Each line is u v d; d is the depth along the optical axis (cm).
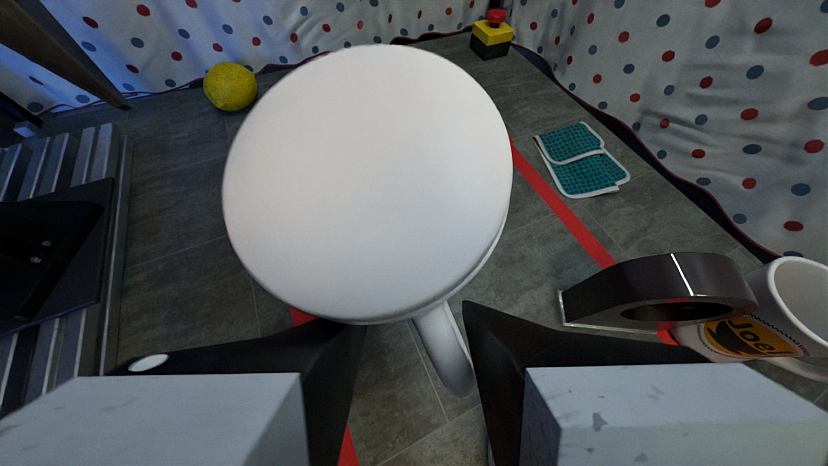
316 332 6.7
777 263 24.2
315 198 6.7
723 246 38.8
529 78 58.5
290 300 6.5
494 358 6.2
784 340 23.0
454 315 32.6
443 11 62.5
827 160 31.1
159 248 35.7
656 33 41.1
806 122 32.1
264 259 6.6
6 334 26.0
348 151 6.9
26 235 27.9
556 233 39.0
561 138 46.7
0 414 23.3
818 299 25.2
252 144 7.4
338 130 7.1
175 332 30.6
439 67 7.5
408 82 7.3
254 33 52.1
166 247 35.8
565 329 32.3
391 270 6.1
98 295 28.1
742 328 25.5
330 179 6.7
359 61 7.7
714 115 38.1
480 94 7.2
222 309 32.1
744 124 35.7
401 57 7.7
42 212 30.9
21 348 26.3
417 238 6.2
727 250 38.5
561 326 32.4
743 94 34.8
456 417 27.5
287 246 6.5
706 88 38.4
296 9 51.6
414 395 28.4
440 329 7.6
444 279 6.2
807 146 32.7
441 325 7.7
